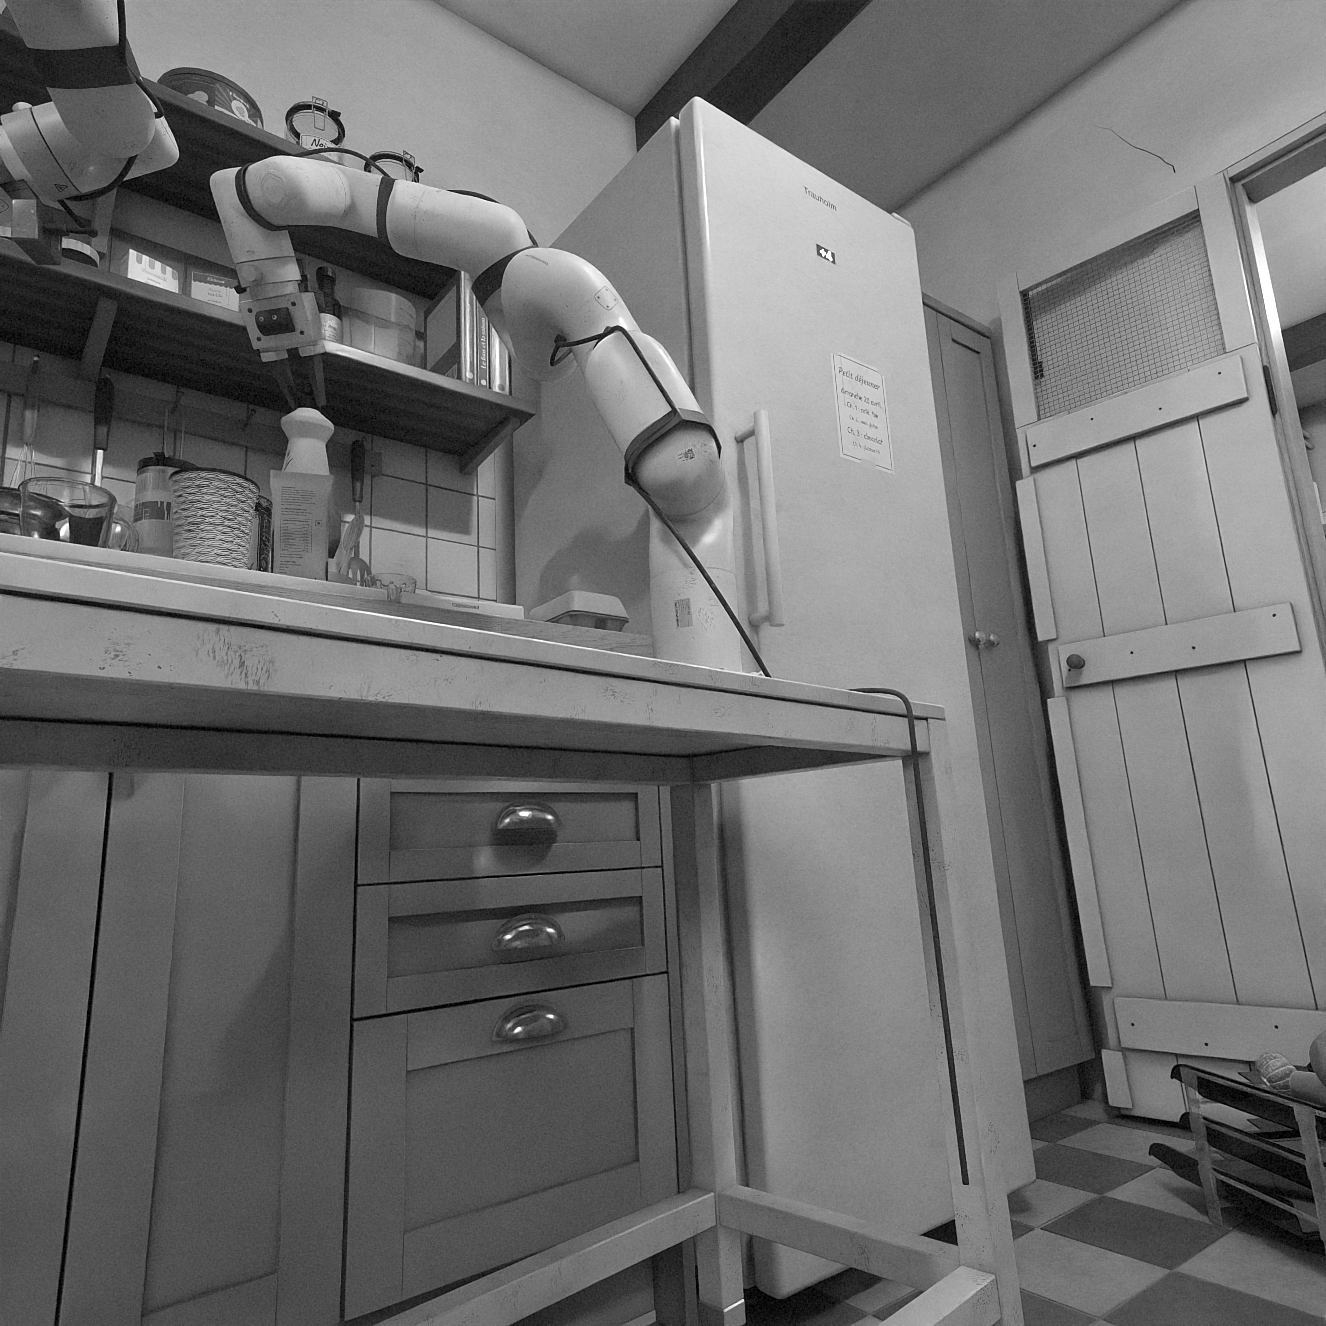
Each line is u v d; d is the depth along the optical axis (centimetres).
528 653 59.0
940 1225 136.8
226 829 96.7
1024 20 224.6
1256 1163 138.1
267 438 164.9
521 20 216.8
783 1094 123.0
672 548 98.0
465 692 55.2
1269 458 193.7
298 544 118.0
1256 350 198.0
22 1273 79.8
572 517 174.0
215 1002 93.0
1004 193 255.9
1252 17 210.0
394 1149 99.9
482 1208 105.1
